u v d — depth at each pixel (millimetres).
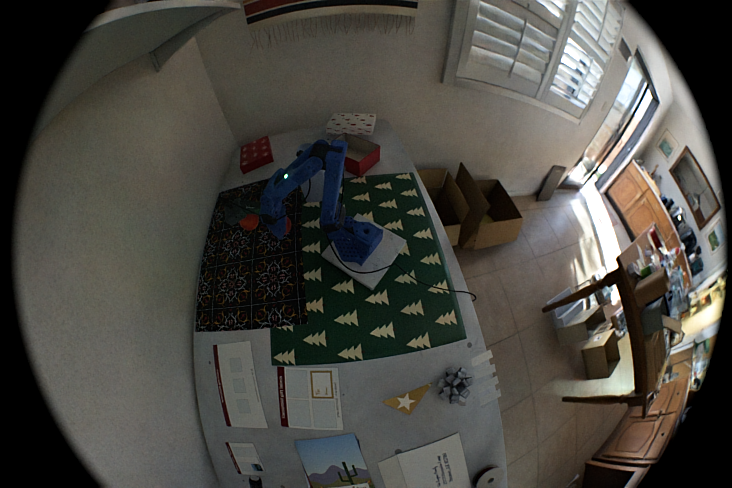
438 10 381
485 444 257
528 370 902
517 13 288
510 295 1153
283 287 436
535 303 1113
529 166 1250
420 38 502
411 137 965
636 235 1230
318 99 701
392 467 249
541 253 1301
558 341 961
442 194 1242
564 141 992
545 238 1371
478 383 332
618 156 1237
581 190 1761
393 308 417
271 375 343
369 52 550
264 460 241
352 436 286
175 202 387
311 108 731
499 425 276
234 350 361
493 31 408
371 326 399
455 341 379
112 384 95
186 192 436
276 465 239
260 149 601
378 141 699
